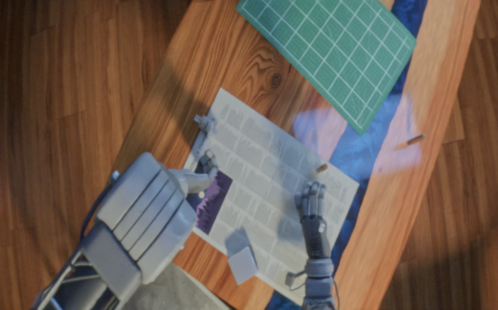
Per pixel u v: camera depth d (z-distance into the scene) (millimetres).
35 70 1781
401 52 1005
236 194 971
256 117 988
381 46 1006
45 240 1703
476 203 1727
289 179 974
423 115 992
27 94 1770
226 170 976
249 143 982
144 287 1511
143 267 402
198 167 976
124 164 977
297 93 995
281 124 988
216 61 1002
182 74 999
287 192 972
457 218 1720
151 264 400
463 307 1679
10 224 1707
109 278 392
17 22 1809
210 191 971
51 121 1757
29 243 1700
